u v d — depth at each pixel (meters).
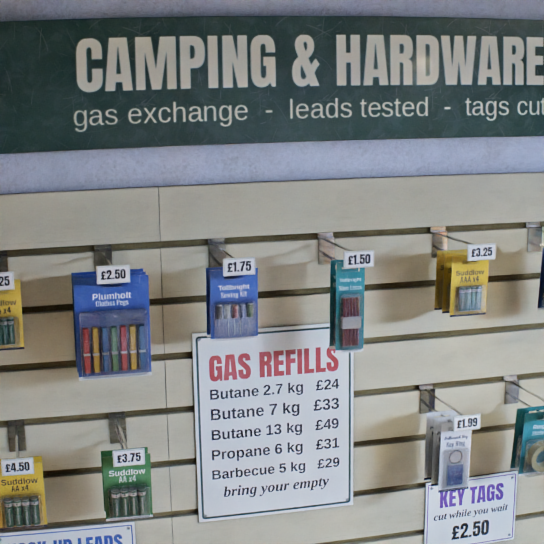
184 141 1.805
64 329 1.814
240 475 1.935
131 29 1.750
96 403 1.850
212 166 1.848
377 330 1.956
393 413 1.994
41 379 1.819
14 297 1.643
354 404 1.971
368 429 1.987
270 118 1.835
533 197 1.989
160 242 1.842
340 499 1.993
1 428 1.816
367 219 1.914
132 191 1.802
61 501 1.865
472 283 1.834
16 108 1.726
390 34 1.861
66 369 1.827
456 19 1.886
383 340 1.977
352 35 1.845
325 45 1.836
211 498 1.929
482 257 1.777
